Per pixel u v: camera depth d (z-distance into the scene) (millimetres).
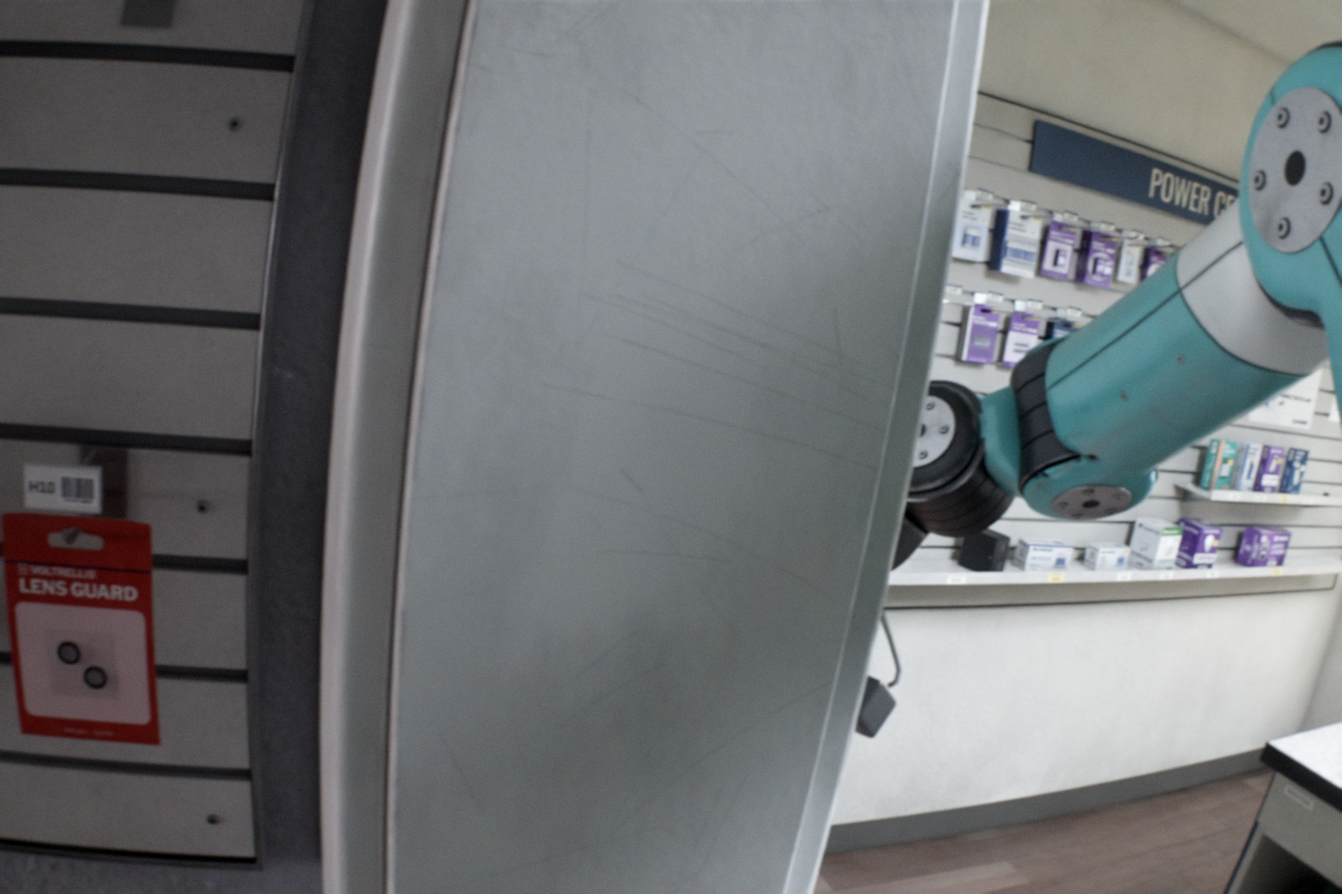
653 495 254
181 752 614
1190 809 3103
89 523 478
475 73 214
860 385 267
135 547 490
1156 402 396
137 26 499
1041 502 491
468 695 250
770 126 240
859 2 240
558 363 237
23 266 509
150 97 513
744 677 277
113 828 607
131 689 506
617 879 280
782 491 266
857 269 258
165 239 538
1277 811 1533
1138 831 2946
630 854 280
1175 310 365
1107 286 2470
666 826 281
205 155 535
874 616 295
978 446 504
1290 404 2921
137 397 554
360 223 245
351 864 257
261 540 620
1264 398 363
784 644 279
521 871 269
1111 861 2762
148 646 504
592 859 276
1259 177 293
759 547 268
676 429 252
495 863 265
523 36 215
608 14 220
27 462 431
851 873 2617
